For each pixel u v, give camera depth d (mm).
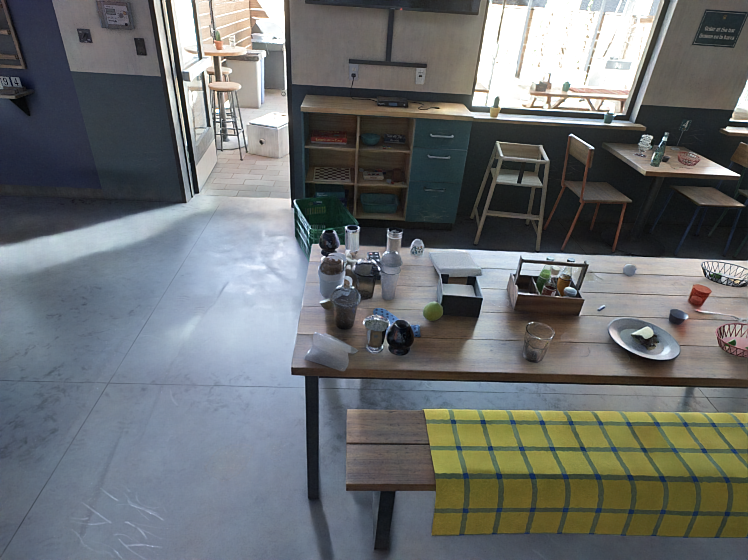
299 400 2299
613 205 4281
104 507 1788
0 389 2244
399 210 4017
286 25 3428
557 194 4209
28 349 2485
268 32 7541
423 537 1764
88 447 2005
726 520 1530
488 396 2398
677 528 1534
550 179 4130
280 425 2164
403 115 3393
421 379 1536
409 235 3888
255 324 2778
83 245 3432
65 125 3774
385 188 4123
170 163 3964
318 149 3922
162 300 2923
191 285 3081
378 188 4122
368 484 1443
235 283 3132
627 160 3534
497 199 4220
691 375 1505
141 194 4106
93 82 3607
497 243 3861
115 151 3897
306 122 3629
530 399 2398
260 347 2609
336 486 1920
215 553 1671
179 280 3122
